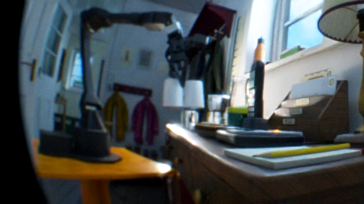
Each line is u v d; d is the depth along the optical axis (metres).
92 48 3.068
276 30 1.483
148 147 2.099
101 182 0.319
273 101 0.993
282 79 0.968
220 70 1.467
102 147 0.351
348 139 0.378
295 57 0.869
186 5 2.666
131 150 1.815
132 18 0.464
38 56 0.475
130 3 2.126
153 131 2.164
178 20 2.705
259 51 1.286
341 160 0.242
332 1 0.424
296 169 0.184
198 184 0.360
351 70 0.701
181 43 0.492
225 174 0.186
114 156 0.401
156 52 2.409
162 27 0.531
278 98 0.967
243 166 0.178
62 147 0.225
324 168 0.197
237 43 1.480
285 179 0.162
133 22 0.476
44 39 0.519
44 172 0.110
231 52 1.548
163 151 1.858
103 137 0.364
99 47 3.229
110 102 1.774
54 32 1.013
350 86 0.693
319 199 0.225
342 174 0.207
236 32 1.542
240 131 0.319
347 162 0.227
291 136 0.372
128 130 1.933
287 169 0.182
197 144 0.306
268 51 1.450
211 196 0.288
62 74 2.315
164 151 1.871
